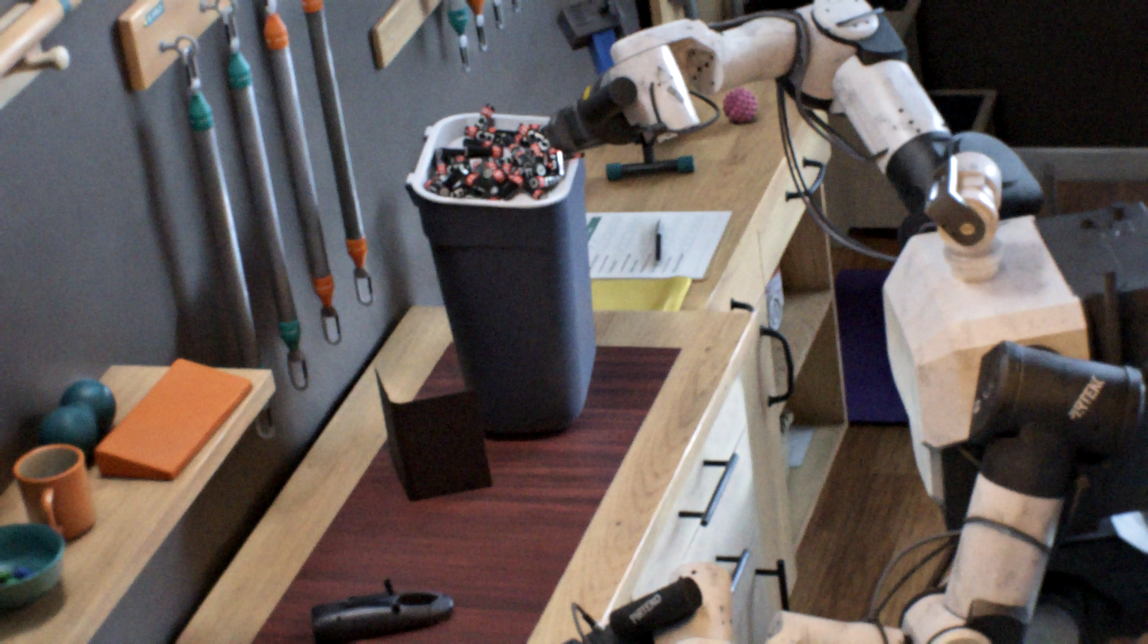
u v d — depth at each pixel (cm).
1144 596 324.2
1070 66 616.1
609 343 400.1
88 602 288.8
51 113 319.4
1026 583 294.5
